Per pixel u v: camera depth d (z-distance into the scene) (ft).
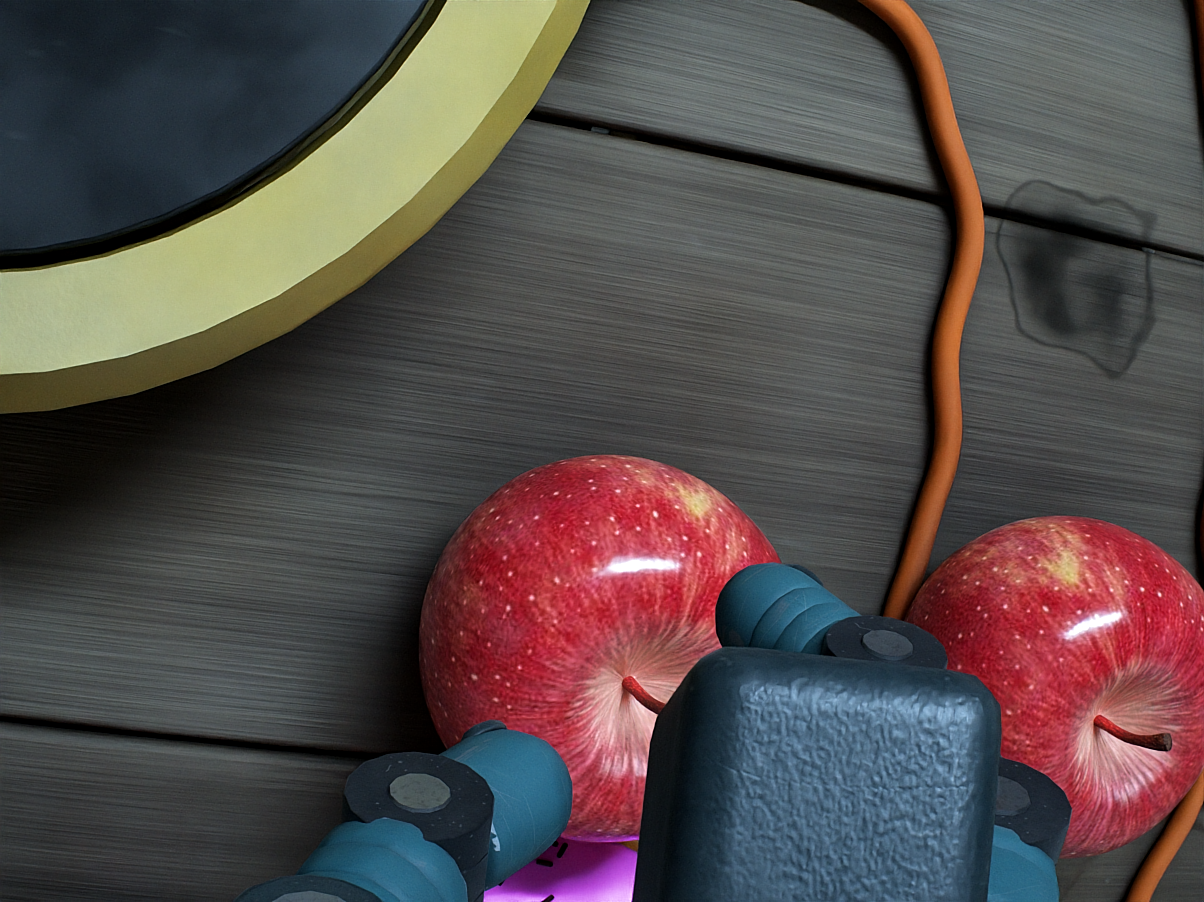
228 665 1.357
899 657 0.761
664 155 1.386
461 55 1.072
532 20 1.082
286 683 1.375
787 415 1.467
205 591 1.339
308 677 1.380
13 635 1.296
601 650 1.209
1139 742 1.355
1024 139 1.486
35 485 1.279
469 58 1.074
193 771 1.365
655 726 0.388
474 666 1.214
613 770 1.228
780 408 1.463
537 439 1.401
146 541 1.316
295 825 1.402
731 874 0.313
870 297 1.469
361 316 1.334
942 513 1.535
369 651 1.392
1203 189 1.557
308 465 1.345
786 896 0.313
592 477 1.259
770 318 1.444
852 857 0.316
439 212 1.121
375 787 0.810
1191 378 1.595
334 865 0.756
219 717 1.363
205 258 1.047
